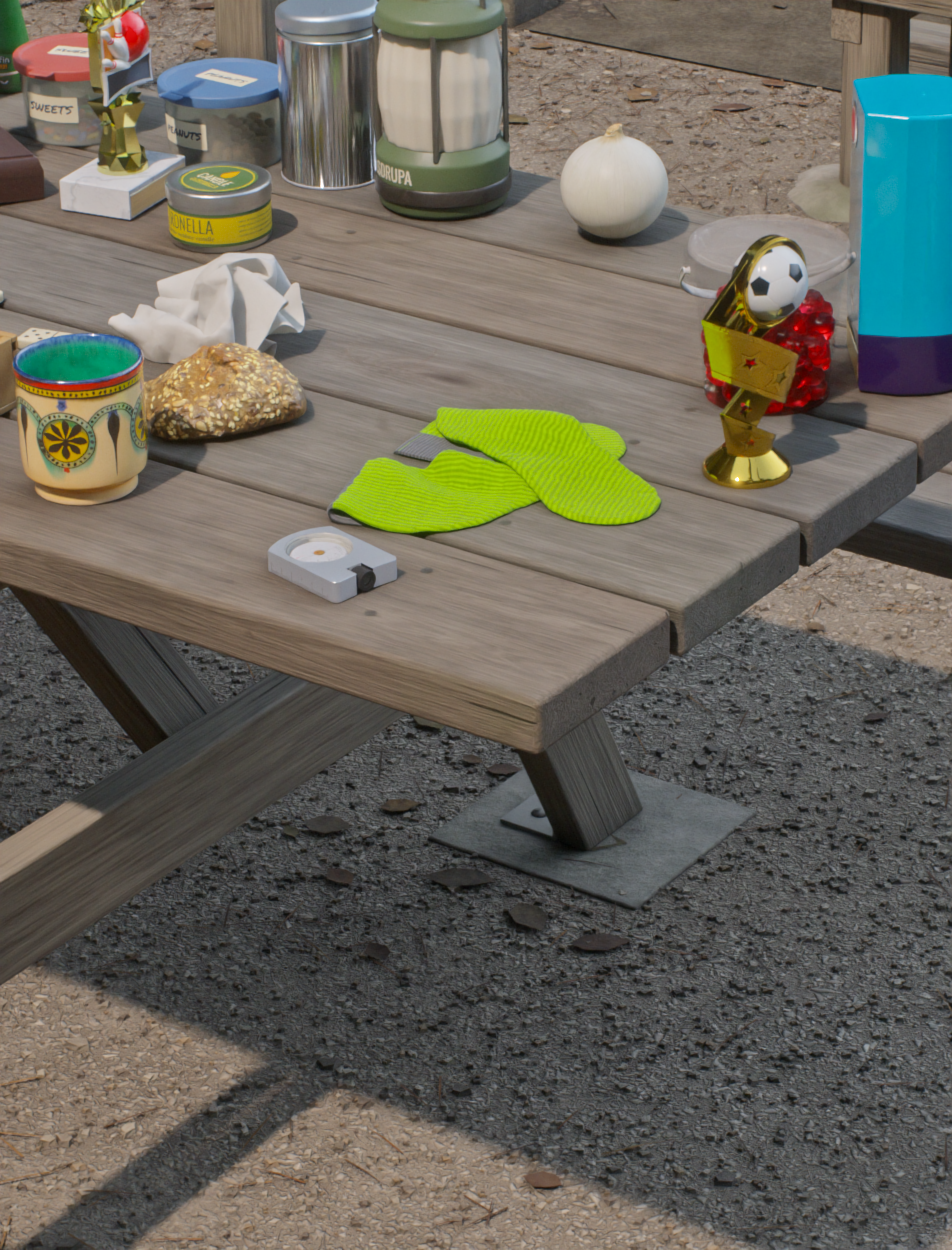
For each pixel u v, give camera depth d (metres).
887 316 2.443
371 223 2.798
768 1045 3.098
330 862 3.392
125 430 2.314
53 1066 3.087
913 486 2.411
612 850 3.395
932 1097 3.021
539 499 2.324
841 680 3.706
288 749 2.856
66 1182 2.934
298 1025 3.140
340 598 2.196
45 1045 3.118
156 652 2.840
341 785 3.526
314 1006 3.167
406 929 3.281
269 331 2.532
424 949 3.241
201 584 2.224
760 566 2.259
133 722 2.813
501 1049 3.100
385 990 3.189
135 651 2.829
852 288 2.484
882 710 3.645
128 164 2.827
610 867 3.366
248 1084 3.059
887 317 2.443
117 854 2.700
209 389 2.421
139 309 2.577
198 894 3.339
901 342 2.448
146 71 2.831
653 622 2.170
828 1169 2.931
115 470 2.320
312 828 3.442
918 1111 3.003
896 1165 2.934
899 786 3.503
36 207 2.845
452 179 2.779
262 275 2.569
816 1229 2.858
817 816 3.453
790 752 3.569
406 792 3.511
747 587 2.252
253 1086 3.056
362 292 2.665
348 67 2.824
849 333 2.511
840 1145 2.961
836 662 3.743
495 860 3.384
